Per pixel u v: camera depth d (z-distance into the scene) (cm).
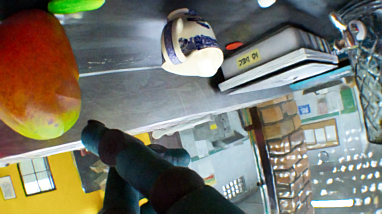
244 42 47.3
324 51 50.9
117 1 20.8
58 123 15.5
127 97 44.2
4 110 12.5
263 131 118.4
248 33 41.8
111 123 41.2
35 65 13.1
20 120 13.3
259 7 30.4
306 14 35.4
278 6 30.8
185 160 13.4
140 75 47.0
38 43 13.2
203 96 56.2
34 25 13.0
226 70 56.7
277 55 43.6
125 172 8.3
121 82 44.0
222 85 57.2
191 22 24.0
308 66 41.6
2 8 12.5
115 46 32.3
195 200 6.6
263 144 119.6
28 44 12.6
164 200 7.0
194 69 35.6
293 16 35.8
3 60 11.5
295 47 39.6
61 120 15.7
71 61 16.3
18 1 13.1
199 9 27.9
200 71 37.3
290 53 39.7
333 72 62.6
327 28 46.0
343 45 30.1
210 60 35.5
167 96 50.0
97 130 9.9
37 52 13.1
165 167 7.9
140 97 46.0
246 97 66.4
